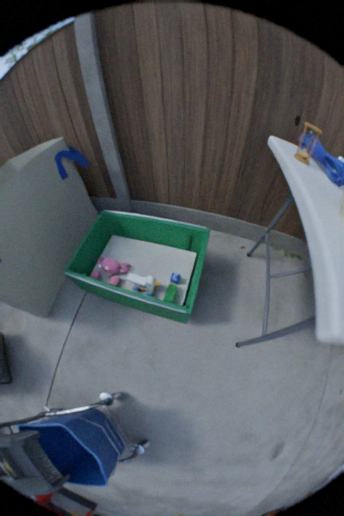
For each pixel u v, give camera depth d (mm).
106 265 780
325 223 183
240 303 868
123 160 816
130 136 665
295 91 216
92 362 747
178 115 520
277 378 640
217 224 1057
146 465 435
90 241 797
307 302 824
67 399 630
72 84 362
